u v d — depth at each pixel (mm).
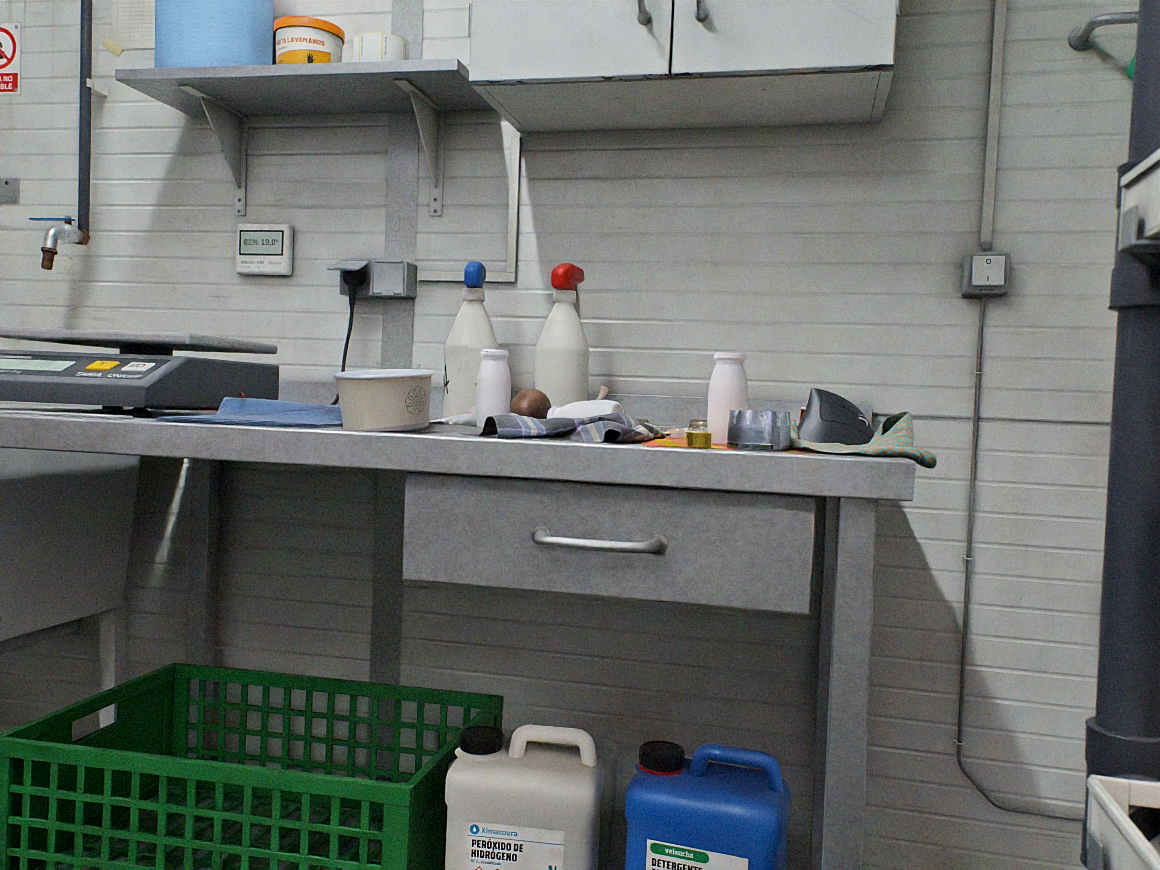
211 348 1427
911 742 1620
